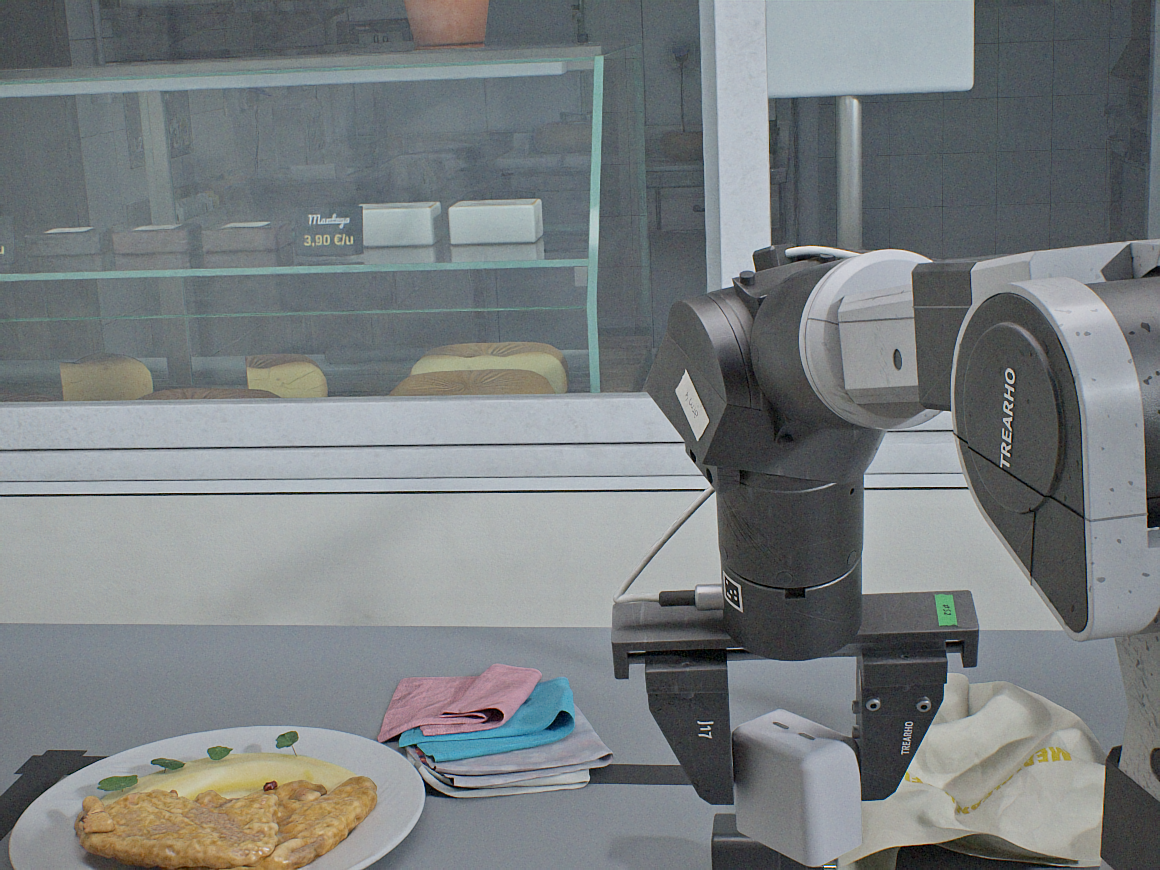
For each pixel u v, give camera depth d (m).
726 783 0.754
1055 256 0.417
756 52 1.523
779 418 0.620
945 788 1.202
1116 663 1.423
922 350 0.470
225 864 1.106
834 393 0.551
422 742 1.310
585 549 1.615
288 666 1.501
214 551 1.663
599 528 1.608
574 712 1.321
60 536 1.680
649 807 1.210
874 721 0.731
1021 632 1.500
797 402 0.582
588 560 1.617
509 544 1.623
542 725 1.303
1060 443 0.375
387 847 1.124
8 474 1.711
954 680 1.275
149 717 1.406
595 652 1.500
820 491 0.650
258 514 1.648
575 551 1.616
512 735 1.308
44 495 1.677
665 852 1.146
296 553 1.653
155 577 1.678
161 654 1.543
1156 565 0.374
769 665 1.453
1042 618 1.575
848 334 0.537
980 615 1.581
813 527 0.658
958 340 0.418
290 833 1.152
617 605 0.733
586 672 1.456
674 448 1.617
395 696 1.419
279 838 1.144
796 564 0.667
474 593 1.640
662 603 0.713
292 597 1.665
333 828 1.149
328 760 1.275
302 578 1.659
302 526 1.645
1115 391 0.368
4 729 1.395
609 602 1.625
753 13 1.515
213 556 1.665
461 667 1.480
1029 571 0.396
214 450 1.680
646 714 1.366
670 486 1.593
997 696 1.230
